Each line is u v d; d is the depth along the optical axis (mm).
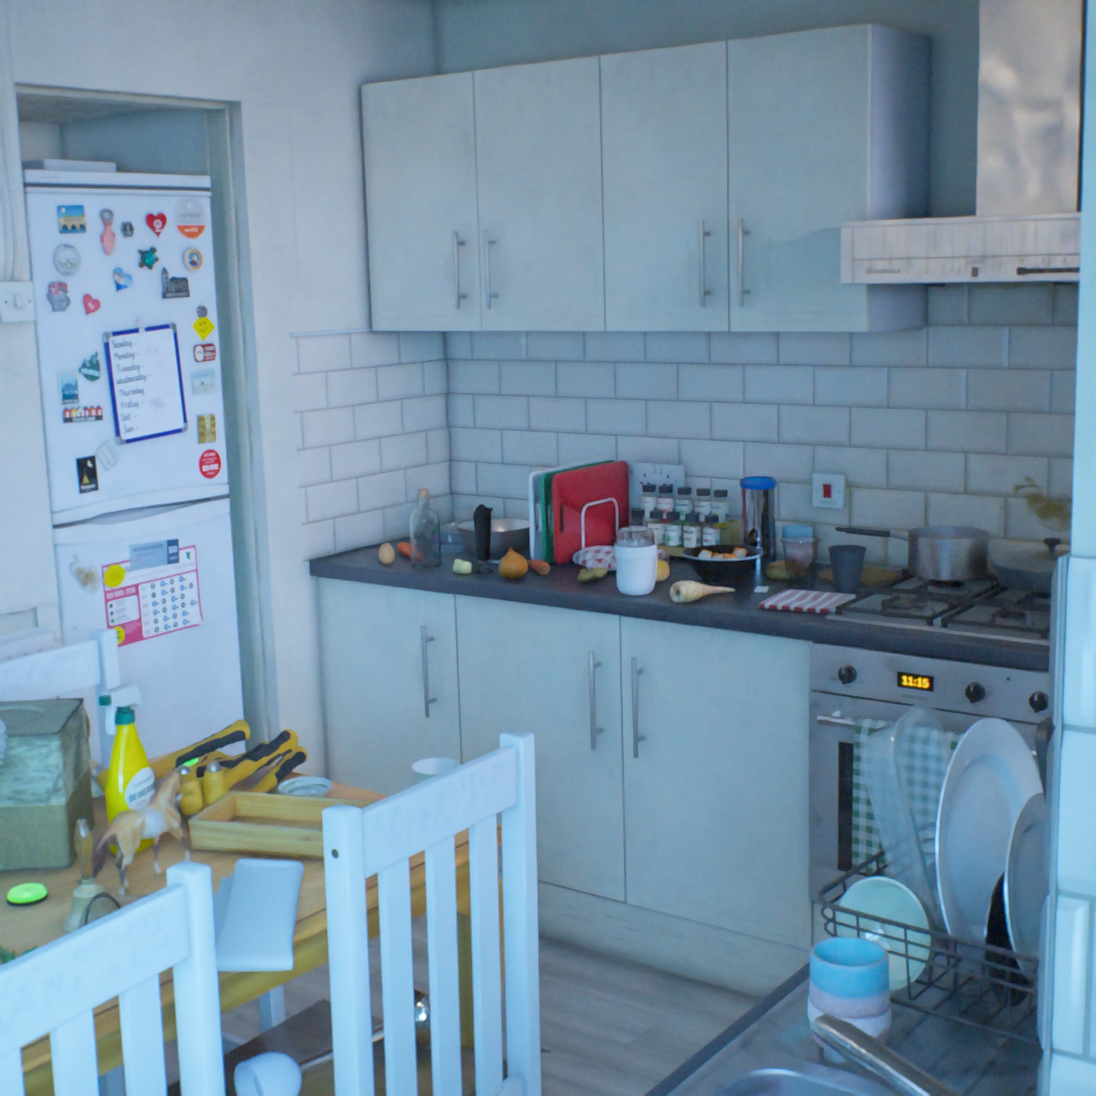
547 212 3900
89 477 3694
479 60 4365
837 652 3300
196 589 3995
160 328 3820
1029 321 3566
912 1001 1644
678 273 3707
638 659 3638
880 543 3874
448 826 2167
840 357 3856
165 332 3838
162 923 1771
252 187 3927
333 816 1987
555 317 3938
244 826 2520
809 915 3476
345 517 4310
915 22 3616
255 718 4210
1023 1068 1502
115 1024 1991
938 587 3573
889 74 3433
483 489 4597
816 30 3403
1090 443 858
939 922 1660
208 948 1826
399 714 4124
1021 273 3073
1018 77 3300
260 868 2283
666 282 3730
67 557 3667
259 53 3908
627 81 3704
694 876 3644
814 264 3496
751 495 3880
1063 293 3509
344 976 2024
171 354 3859
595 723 3743
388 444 4424
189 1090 1858
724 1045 1550
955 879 1598
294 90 4014
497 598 3835
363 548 4372
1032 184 3319
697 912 3656
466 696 3974
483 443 4568
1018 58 3294
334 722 4275
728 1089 1471
